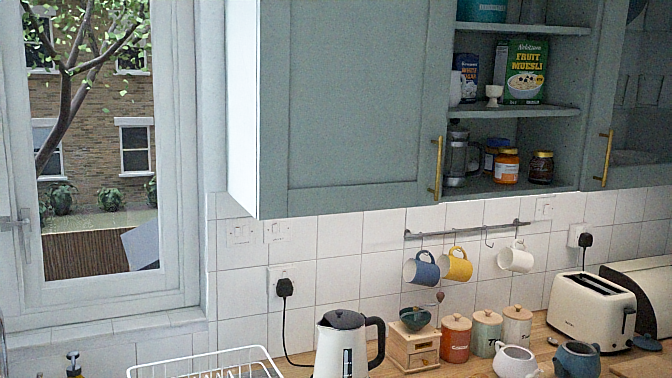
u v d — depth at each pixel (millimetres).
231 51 1536
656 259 2345
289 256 1812
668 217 2454
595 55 1737
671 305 2120
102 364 1659
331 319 1651
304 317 1882
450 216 2019
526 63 1815
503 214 2109
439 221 2005
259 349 1844
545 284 2268
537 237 2197
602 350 1960
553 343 2020
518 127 2022
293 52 1365
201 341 1761
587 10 1734
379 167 1524
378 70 1461
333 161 1469
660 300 2114
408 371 1807
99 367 1658
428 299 2062
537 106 1819
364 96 1462
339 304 1923
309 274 1853
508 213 2117
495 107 1727
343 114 1450
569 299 2050
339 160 1474
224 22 1580
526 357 1846
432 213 1986
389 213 1919
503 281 2181
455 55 1790
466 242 2072
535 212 2155
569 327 2056
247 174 1475
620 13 1711
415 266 1969
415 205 1585
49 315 1654
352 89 1445
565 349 1775
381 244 1934
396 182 1546
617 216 2337
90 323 1689
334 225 1849
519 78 1820
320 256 1854
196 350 1761
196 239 1770
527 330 1952
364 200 1520
